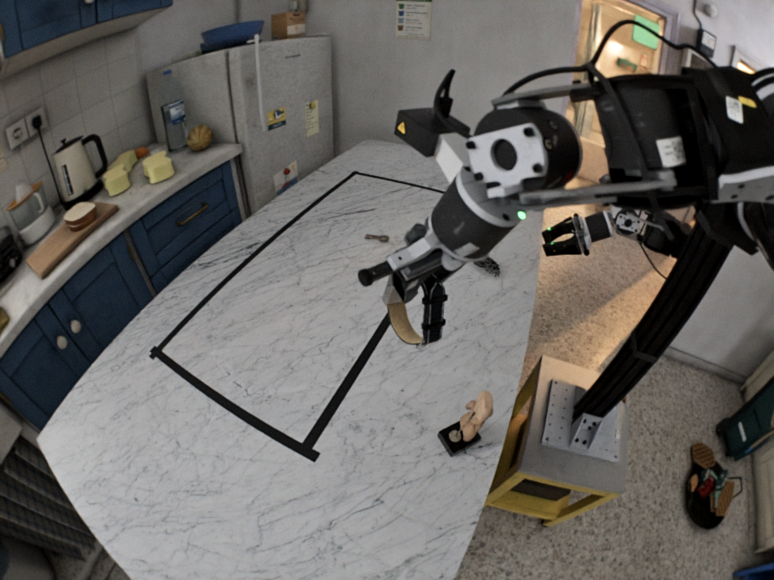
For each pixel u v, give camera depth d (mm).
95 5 382
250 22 779
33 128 521
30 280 483
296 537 355
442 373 557
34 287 466
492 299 687
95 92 731
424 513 390
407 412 505
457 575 819
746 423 815
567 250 621
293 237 824
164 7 617
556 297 1780
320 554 341
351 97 1351
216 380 525
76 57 560
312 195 984
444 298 330
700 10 851
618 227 557
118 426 429
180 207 849
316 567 327
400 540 361
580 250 583
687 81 96
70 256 546
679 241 472
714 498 754
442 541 359
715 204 285
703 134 104
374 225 868
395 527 375
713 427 1080
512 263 777
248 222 876
